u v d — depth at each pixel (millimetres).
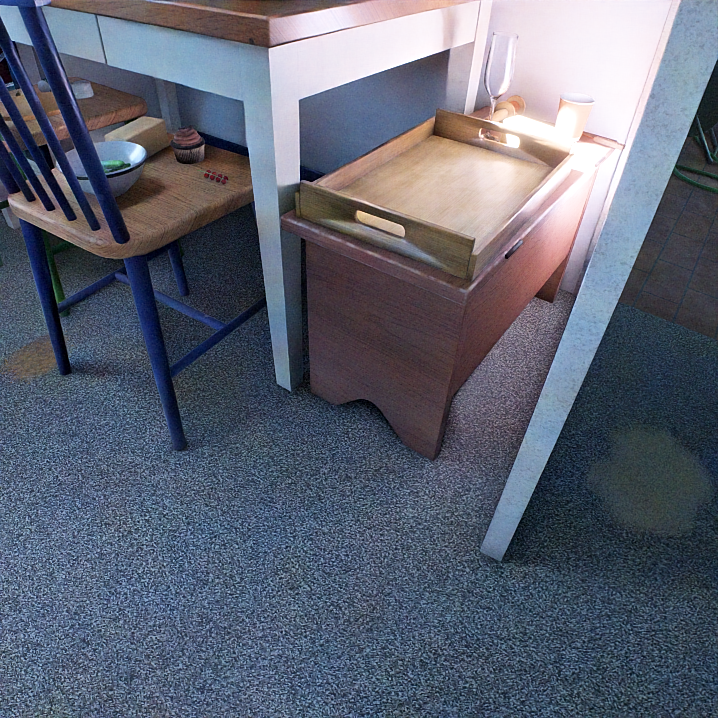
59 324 1137
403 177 1004
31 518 953
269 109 794
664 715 756
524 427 1167
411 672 796
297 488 1030
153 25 841
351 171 961
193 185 962
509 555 944
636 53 1137
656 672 802
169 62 866
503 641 834
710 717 753
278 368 1194
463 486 1049
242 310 1429
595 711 760
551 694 777
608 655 820
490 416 1187
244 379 1240
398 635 836
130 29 876
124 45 907
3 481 1007
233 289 1497
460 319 846
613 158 1287
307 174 1883
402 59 1015
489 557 940
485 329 995
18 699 736
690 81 407
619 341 1399
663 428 1179
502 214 912
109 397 1181
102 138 1914
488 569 923
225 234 1715
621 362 1337
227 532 955
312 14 726
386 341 976
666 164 451
